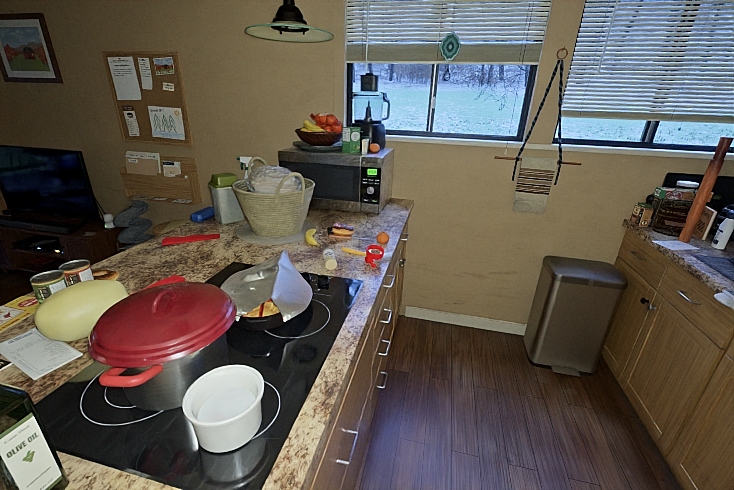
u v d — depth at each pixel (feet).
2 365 2.566
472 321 8.112
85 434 2.068
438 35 6.144
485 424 5.691
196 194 8.464
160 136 8.238
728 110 5.607
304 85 7.048
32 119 9.012
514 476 4.905
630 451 5.320
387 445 5.289
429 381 6.535
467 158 6.827
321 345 2.885
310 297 3.341
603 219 6.654
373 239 5.192
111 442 2.026
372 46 6.452
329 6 6.408
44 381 2.457
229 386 2.270
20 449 1.560
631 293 6.216
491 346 7.542
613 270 6.325
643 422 5.787
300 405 2.313
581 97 6.006
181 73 7.554
